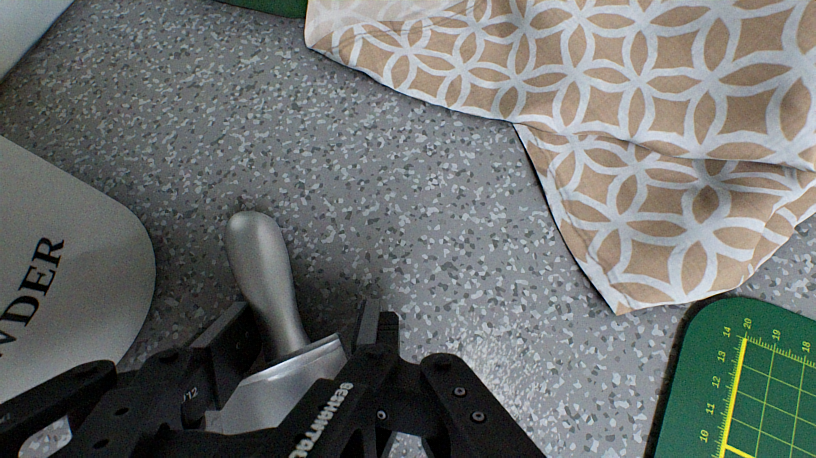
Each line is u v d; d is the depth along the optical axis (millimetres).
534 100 184
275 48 217
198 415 112
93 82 216
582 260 163
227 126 200
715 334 151
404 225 176
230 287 171
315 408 80
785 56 145
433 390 94
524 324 159
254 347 149
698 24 166
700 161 171
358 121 197
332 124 197
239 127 200
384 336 129
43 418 89
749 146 150
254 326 150
